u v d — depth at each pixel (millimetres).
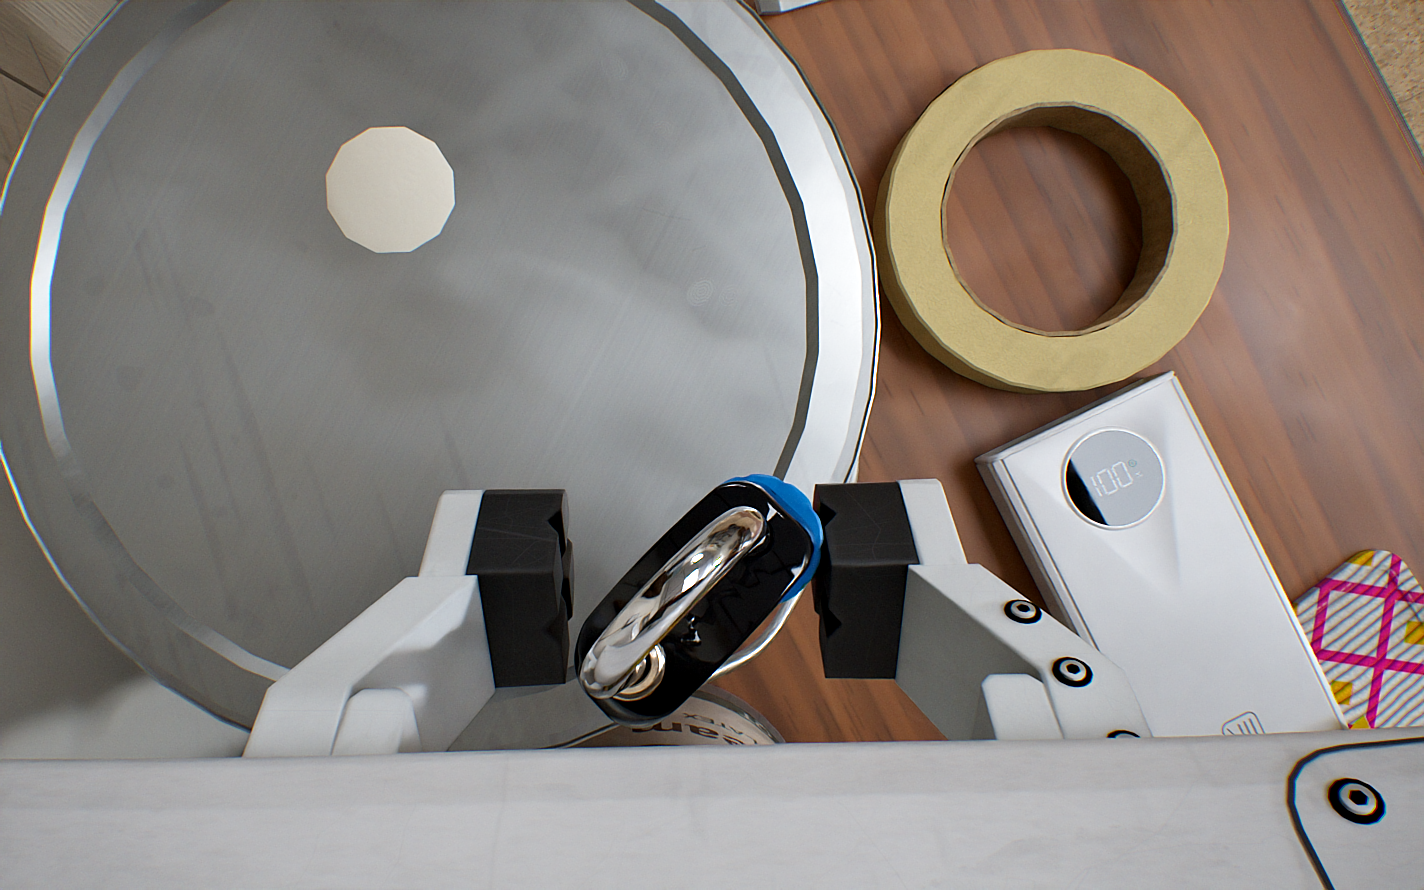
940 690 127
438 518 133
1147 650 388
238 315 216
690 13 216
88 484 215
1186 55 416
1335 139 417
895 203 388
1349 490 416
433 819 89
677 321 218
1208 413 415
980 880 84
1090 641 388
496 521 133
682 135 219
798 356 219
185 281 216
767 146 218
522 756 95
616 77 218
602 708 126
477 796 91
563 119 218
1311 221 416
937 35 414
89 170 216
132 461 215
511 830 88
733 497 122
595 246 218
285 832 89
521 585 127
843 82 412
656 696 120
